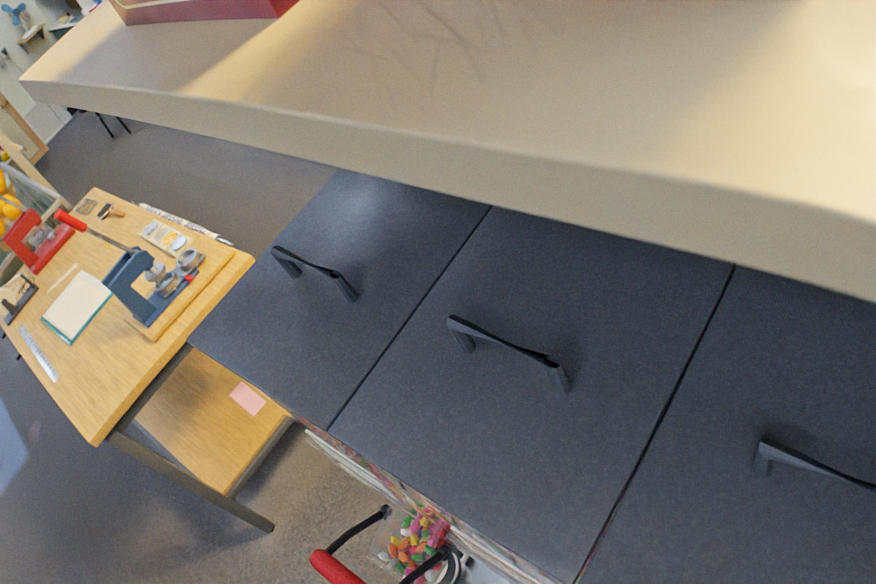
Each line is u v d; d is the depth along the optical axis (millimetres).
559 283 341
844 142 103
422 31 185
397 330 363
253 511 2156
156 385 1701
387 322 369
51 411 3133
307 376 365
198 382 2388
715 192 109
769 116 114
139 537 2412
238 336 409
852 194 96
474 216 400
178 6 271
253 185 3770
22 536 2642
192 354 2504
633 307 314
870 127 103
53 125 5837
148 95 244
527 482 277
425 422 316
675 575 231
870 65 112
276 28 229
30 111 5625
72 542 2514
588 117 132
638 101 130
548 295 338
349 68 187
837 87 112
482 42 168
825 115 109
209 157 4209
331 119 172
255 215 3555
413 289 378
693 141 117
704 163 112
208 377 2385
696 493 248
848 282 105
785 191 102
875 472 221
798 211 101
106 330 1820
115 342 1766
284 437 2474
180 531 2364
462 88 157
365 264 409
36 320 2024
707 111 120
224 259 1788
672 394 281
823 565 209
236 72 217
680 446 262
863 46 116
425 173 165
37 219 2193
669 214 121
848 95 109
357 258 415
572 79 143
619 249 340
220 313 431
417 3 198
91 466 2766
